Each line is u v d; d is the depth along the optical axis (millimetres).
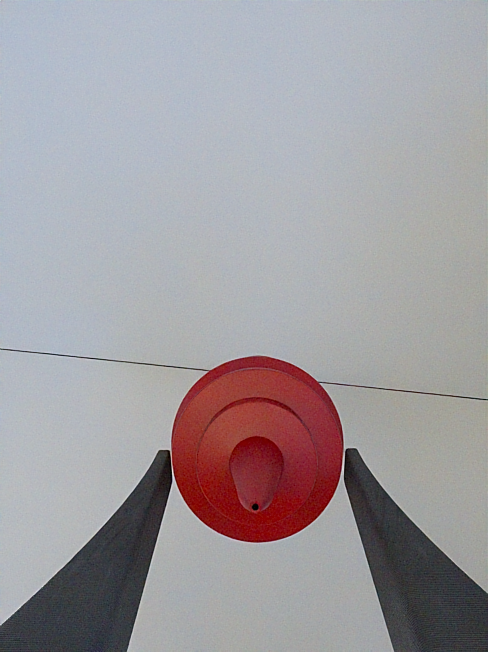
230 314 475
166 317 489
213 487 112
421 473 458
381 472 458
